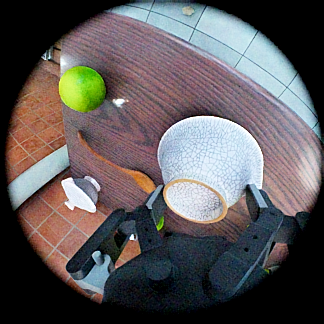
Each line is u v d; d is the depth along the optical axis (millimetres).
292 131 124
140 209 107
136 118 193
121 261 355
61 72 199
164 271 52
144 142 213
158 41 128
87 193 314
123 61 153
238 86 124
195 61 127
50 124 547
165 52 132
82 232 363
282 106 117
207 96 141
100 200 425
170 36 122
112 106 198
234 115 140
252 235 63
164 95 159
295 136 125
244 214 213
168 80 147
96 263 73
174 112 166
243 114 136
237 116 140
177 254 68
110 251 88
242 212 213
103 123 225
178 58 131
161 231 372
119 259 356
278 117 123
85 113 230
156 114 177
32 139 471
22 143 443
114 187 335
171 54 131
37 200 361
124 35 135
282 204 174
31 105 566
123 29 132
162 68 142
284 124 124
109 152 263
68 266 65
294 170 143
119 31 134
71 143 305
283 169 148
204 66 126
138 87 166
